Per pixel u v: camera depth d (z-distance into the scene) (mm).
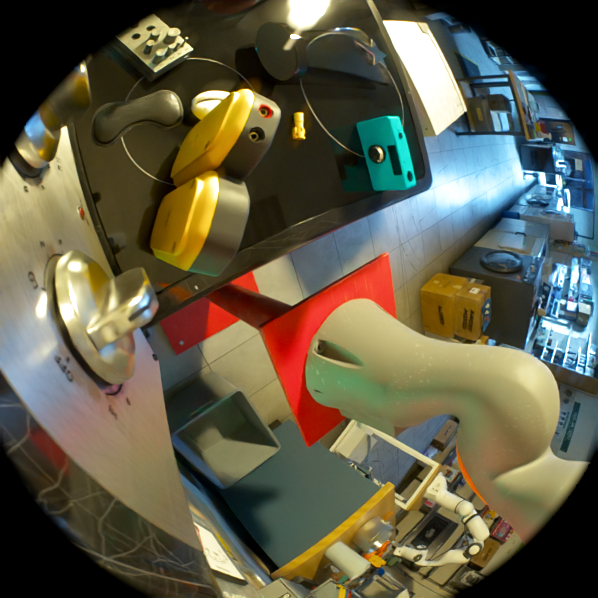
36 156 54
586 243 7141
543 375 282
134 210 236
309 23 271
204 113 226
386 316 547
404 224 2181
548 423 252
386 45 363
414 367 421
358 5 301
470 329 2255
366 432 2273
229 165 163
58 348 59
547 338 4557
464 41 2527
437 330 2565
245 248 318
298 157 328
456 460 3735
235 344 1540
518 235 2954
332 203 375
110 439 65
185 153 206
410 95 423
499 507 244
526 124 1756
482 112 2168
